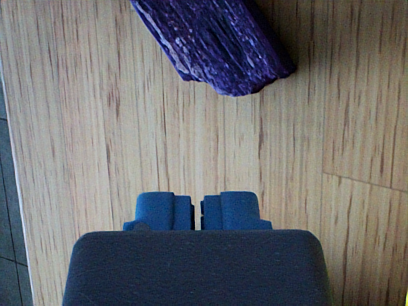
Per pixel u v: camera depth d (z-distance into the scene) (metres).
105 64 0.366
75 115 0.388
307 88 0.318
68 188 0.410
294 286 0.108
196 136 0.356
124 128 0.375
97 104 0.378
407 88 0.297
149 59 0.353
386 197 0.319
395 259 0.328
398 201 0.317
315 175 0.332
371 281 0.338
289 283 0.108
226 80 0.313
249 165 0.347
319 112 0.320
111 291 0.106
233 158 0.350
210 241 0.115
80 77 0.377
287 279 0.109
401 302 0.334
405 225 0.319
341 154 0.322
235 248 0.114
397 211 0.319
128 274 0.109
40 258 0.442
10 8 0.383
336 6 0.299
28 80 0.395
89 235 0.116
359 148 0.317
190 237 0.116
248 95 0.334
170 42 0.319
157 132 0.366
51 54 0.381
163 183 0.376
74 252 0.115
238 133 0.343
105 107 0.376
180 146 0.362
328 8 0.301
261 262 0.112
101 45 0.363
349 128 0.316
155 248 0.114
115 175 0.390
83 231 0.416
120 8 0.350
